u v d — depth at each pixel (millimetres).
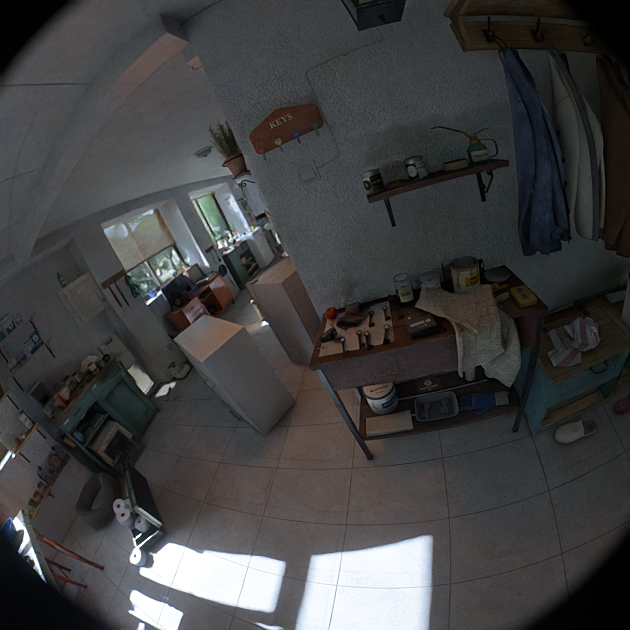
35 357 1504
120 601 530
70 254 2103
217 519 1158
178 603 612
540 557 409
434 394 1152
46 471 1083
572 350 723
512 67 437
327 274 1097
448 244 935
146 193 3062
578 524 411
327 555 843
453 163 695
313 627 498
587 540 323
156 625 441
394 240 970
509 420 1056
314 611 578
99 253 2323
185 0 429
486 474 892
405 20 511
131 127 1218
